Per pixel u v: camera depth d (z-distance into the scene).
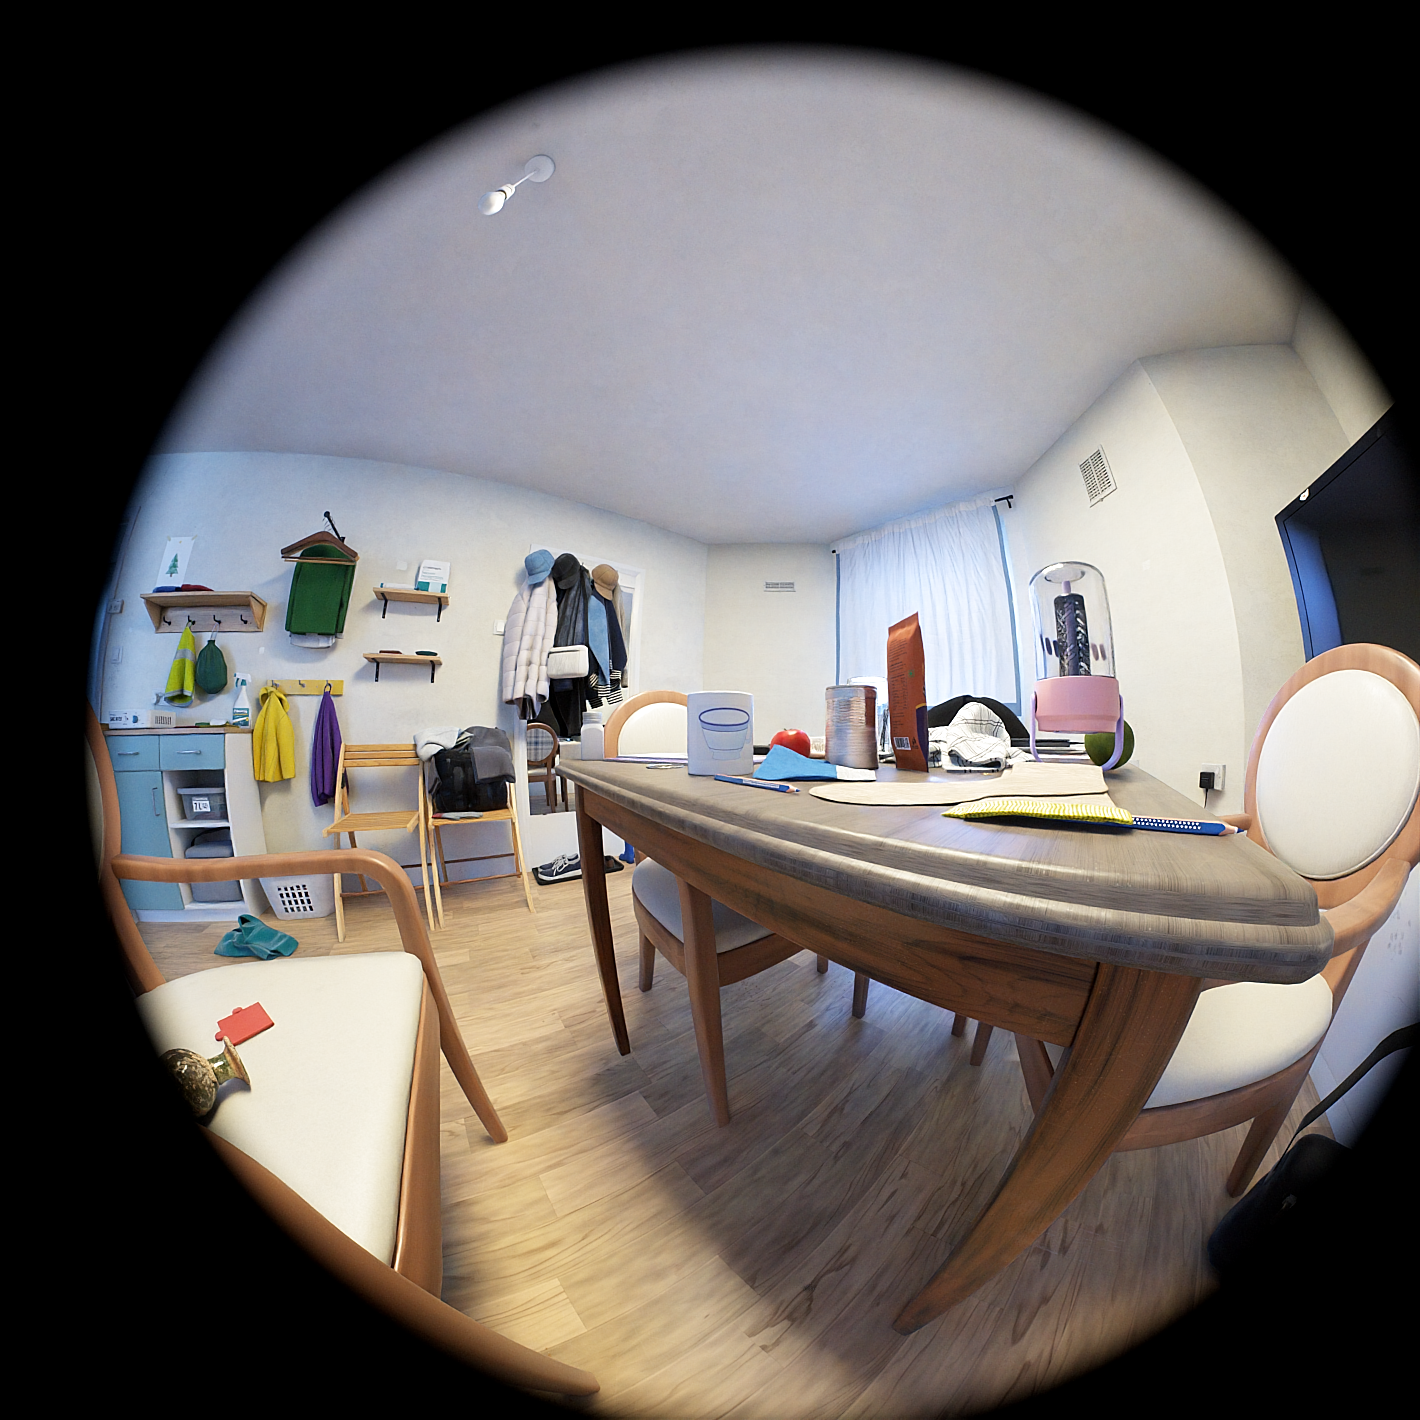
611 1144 0.416
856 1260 0.219
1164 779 0.970
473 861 1.562
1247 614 0.588
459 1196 0.192
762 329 0.897
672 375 1.096
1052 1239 0.165
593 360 0.929
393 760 1.154
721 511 2.265
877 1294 0.156
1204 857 0.078
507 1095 0.456
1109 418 0.890
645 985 0.931
